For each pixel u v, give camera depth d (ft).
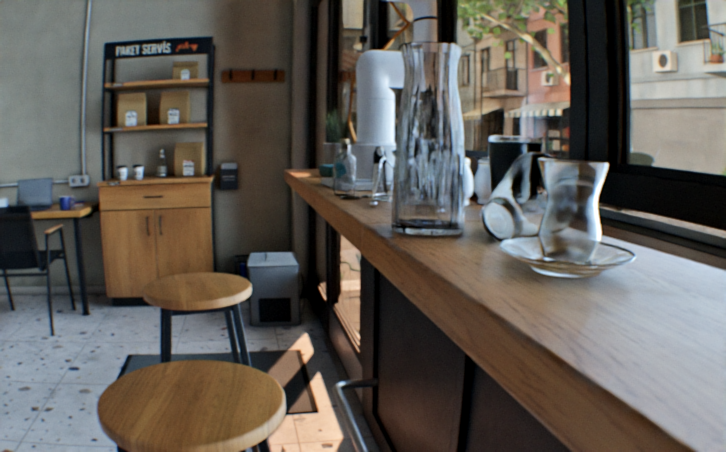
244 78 12.634
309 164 12.487
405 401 5.472
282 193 13.438
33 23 11.031
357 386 6.320
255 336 10.386
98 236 12.505
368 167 3.589
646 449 0.552
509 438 3.183
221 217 13.186
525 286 1.191
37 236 12.081
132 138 12.302
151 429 2.323
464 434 3.904
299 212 12.799
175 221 11.671
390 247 1.705
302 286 12.071
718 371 0.671
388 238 1.780
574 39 2.297
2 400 6.642
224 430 2.387
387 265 1.747
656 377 0.678
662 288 1.149
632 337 0.844
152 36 11.942
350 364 8.233
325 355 9.544
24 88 11.312
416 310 5.056
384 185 2.843
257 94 12.847
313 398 7.809
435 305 1.311
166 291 4.695
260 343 10.025
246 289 4.864
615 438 0.617
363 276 7.014
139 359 8.845
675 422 0.546
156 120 12.370
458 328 1.168
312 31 11.926
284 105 13.052
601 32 2.084
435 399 4.563
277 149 13.212
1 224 8.908
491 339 1.004
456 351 3.929
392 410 5.993
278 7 12.546
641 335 0.851
